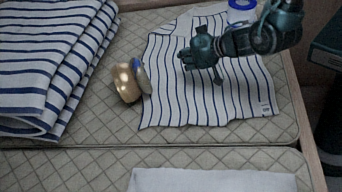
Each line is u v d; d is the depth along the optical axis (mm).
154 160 767
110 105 926
